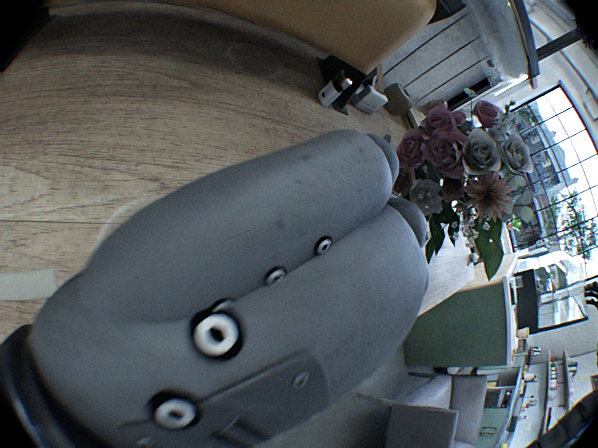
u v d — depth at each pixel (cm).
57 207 11.9
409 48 44.2
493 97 58.4
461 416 95.4
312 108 34.9
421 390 110.5
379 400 110.5
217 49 27.4
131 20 19.1
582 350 123.9
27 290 8.3
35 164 10.4
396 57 47.8
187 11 26.3
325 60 42.6
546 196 239.1
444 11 18.5
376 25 21.3
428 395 102.7
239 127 25.6
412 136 29.7
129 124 17.7
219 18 30.2
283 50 36.9
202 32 26.8
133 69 18.8
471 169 22.9
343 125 38.3
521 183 22.8
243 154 24.9
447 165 24.9
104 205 15.0
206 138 22.7
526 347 219.2
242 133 25.6
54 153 12.0
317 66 41.6
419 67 50.7
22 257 8.5
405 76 54.8
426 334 148.1
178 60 22.9
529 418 105.7
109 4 16.2
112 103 16.7
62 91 12.4
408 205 5.3
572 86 132.2
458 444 81.6
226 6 16.6
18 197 8.8
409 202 5.4
